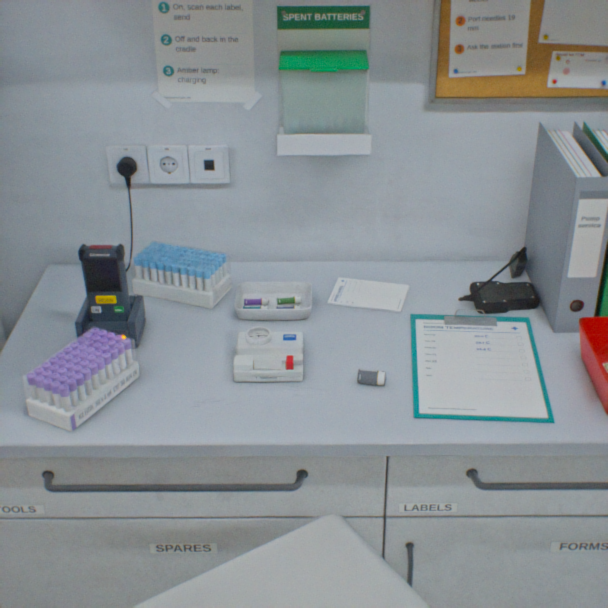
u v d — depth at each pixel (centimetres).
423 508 155.3
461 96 180.9
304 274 193.6
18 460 150.0
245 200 194.0
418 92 182.0
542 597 166.5
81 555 161.0
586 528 157.7
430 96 180.5
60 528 157.7
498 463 150.3
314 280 191.4
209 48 177.4
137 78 180.6
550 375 161.3
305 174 191.0
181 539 159.0
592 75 178.7
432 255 200.7
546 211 176.9
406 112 184.1
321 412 152.5
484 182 191.9
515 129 186.0
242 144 187.6
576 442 145.7
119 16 174.5
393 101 183.0
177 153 187.2
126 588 165.3
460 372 161.5
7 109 183.8
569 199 161.3
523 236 198.4
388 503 154.8
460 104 183.3
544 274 179.0
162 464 150.4
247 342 163.7
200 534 158.4
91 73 180.1
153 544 159.6
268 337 163.2
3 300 206.6
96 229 197.5
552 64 177.6
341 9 173.1
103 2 173.1
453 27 174.0
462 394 155.9
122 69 179.7
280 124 184.7
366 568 125.8
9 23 175.1
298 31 175.2
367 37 175.8
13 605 167.5
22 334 173.9
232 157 189.1
